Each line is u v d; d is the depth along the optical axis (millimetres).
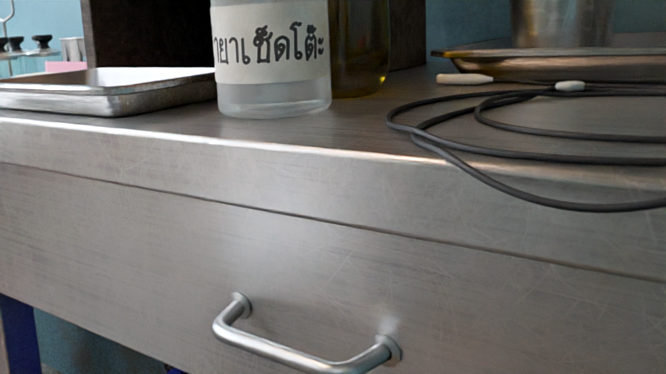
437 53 523
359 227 292
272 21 374
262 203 326
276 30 375
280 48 377
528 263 261
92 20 668
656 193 213
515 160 251
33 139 455
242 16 377
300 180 308
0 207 537
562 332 257
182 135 358
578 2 495
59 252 491
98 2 672
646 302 235
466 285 280
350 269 318
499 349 275
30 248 518
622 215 221
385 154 278
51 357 1565
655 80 447
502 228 248
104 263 455
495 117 352
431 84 533
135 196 418
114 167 400
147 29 731
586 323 250
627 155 248
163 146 367
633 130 295
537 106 382
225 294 380
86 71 634
